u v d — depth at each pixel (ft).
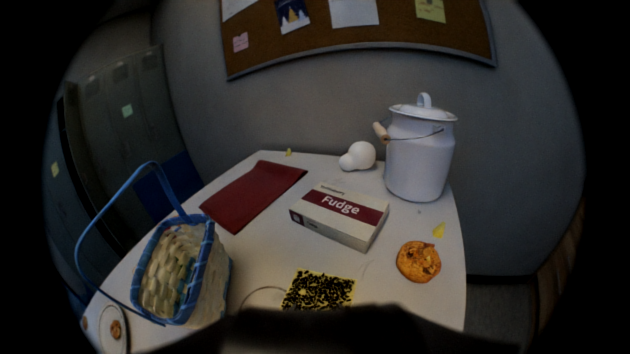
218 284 0.646
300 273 0.847
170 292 0.614
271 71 1.927
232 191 1.667
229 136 3.026
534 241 1.002
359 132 1.909
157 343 0.367
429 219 1.051
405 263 0.784
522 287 1.193
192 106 3.120
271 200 1.470
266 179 1.785
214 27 1.750
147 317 0.276
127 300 0.527
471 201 1.584
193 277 0.474
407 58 1.207
